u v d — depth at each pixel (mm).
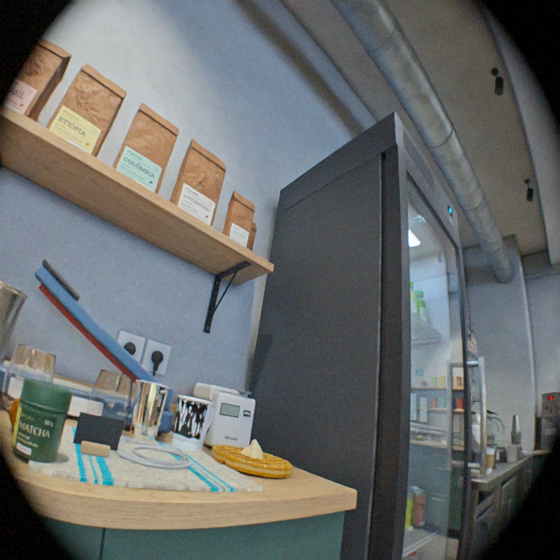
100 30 884
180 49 1113
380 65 1473
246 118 1308
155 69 1021
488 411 2117
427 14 1577
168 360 897
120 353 638
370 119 2275
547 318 3045
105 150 858
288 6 1729
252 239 1079
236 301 1108
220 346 1030
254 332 1143
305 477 560
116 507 260
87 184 677
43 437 261
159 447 492
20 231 669
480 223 2365
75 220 773
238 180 1215
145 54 999
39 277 548
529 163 2287
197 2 1216
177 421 568
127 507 267
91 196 725
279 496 403
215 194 916
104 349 625
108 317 797
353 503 502
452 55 1751
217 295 1047
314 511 435
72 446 356
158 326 893
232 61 1308
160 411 577
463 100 2008
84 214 792
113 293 817
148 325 873
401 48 1376
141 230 850
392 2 1577
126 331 826
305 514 422
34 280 680
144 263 895
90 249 791
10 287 384
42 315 682
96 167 619
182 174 854
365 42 1385
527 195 2409
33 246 688
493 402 2859
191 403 572
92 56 858
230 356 1051
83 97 674
